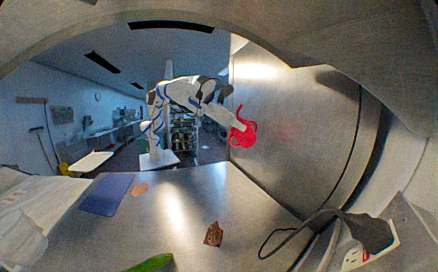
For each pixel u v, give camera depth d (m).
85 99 0.968
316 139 0.209
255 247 0.158
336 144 0.147
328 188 0.155
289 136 0.308
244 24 0.110
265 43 0.152
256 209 0.307
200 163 2.413
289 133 0.307
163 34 0.799
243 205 0.335
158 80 2.898
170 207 0.297
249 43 0.388
